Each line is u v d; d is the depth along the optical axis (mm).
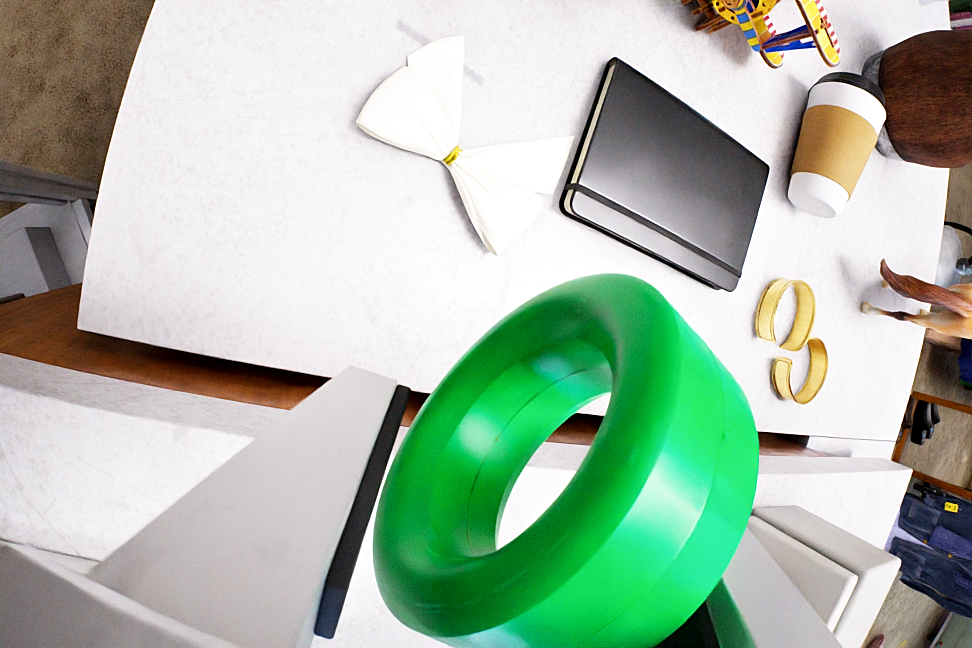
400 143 244
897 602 2673
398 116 238
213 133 222
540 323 69
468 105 266
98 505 164
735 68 329
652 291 53
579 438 298
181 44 209
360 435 51
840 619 219
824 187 321
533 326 71
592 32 285
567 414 79
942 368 2245
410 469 69
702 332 348
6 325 206
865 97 304
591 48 286
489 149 269
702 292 343
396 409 61
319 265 251
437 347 280
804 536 259
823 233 388
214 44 215
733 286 333
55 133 811
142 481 170
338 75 239
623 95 281
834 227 393
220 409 201
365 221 256
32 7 733
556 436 292
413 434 74
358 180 252
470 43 260
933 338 1917
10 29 722
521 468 80
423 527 60
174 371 229
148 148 212
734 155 318
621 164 287
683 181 305
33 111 782
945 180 478
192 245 227
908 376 491
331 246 252
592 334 60
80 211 751
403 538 58
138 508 171
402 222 263
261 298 243
